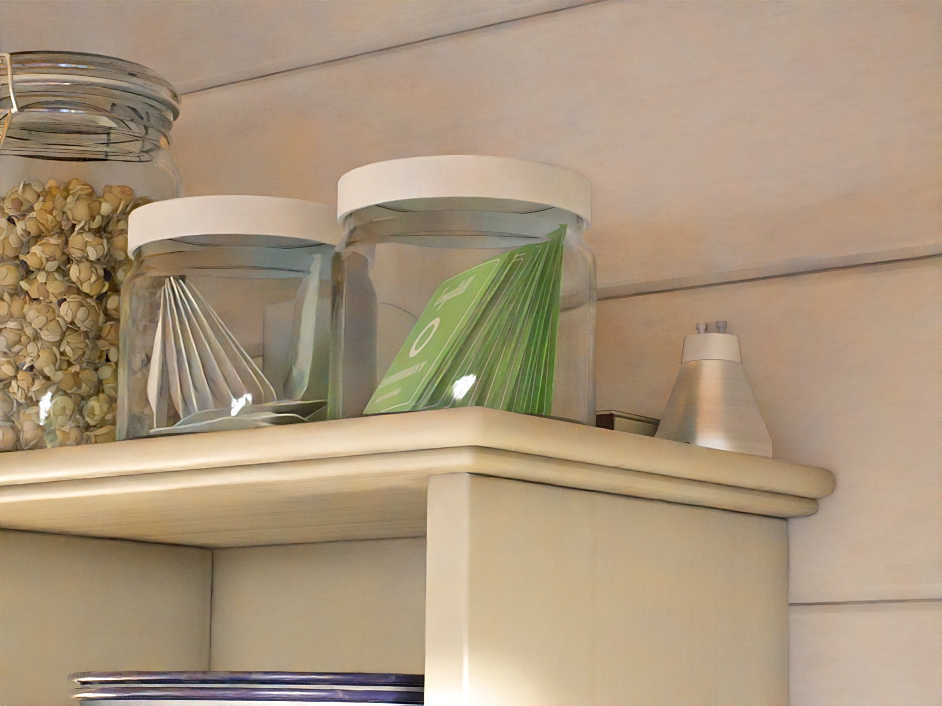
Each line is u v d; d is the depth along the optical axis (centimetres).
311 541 118.8
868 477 101.7
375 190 92.3
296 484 92.4
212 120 129.7
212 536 116.6
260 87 127.7
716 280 108.2
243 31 129.1
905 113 102.8
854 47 104.8
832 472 102.8
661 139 110.7
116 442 95.9
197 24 131.5
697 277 108.6
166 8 133.2
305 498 97.7
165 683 92.9
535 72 116.0
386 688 93.7
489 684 87.1
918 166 102.1
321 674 92.0
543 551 90.3
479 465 85.7
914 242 101.7
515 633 88.5
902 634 99.8
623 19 113.0
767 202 106.6
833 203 104.5
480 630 87.0
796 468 99.9
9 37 141.5
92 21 137.0
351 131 123.1
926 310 101.0
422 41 121.5
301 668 118.7
